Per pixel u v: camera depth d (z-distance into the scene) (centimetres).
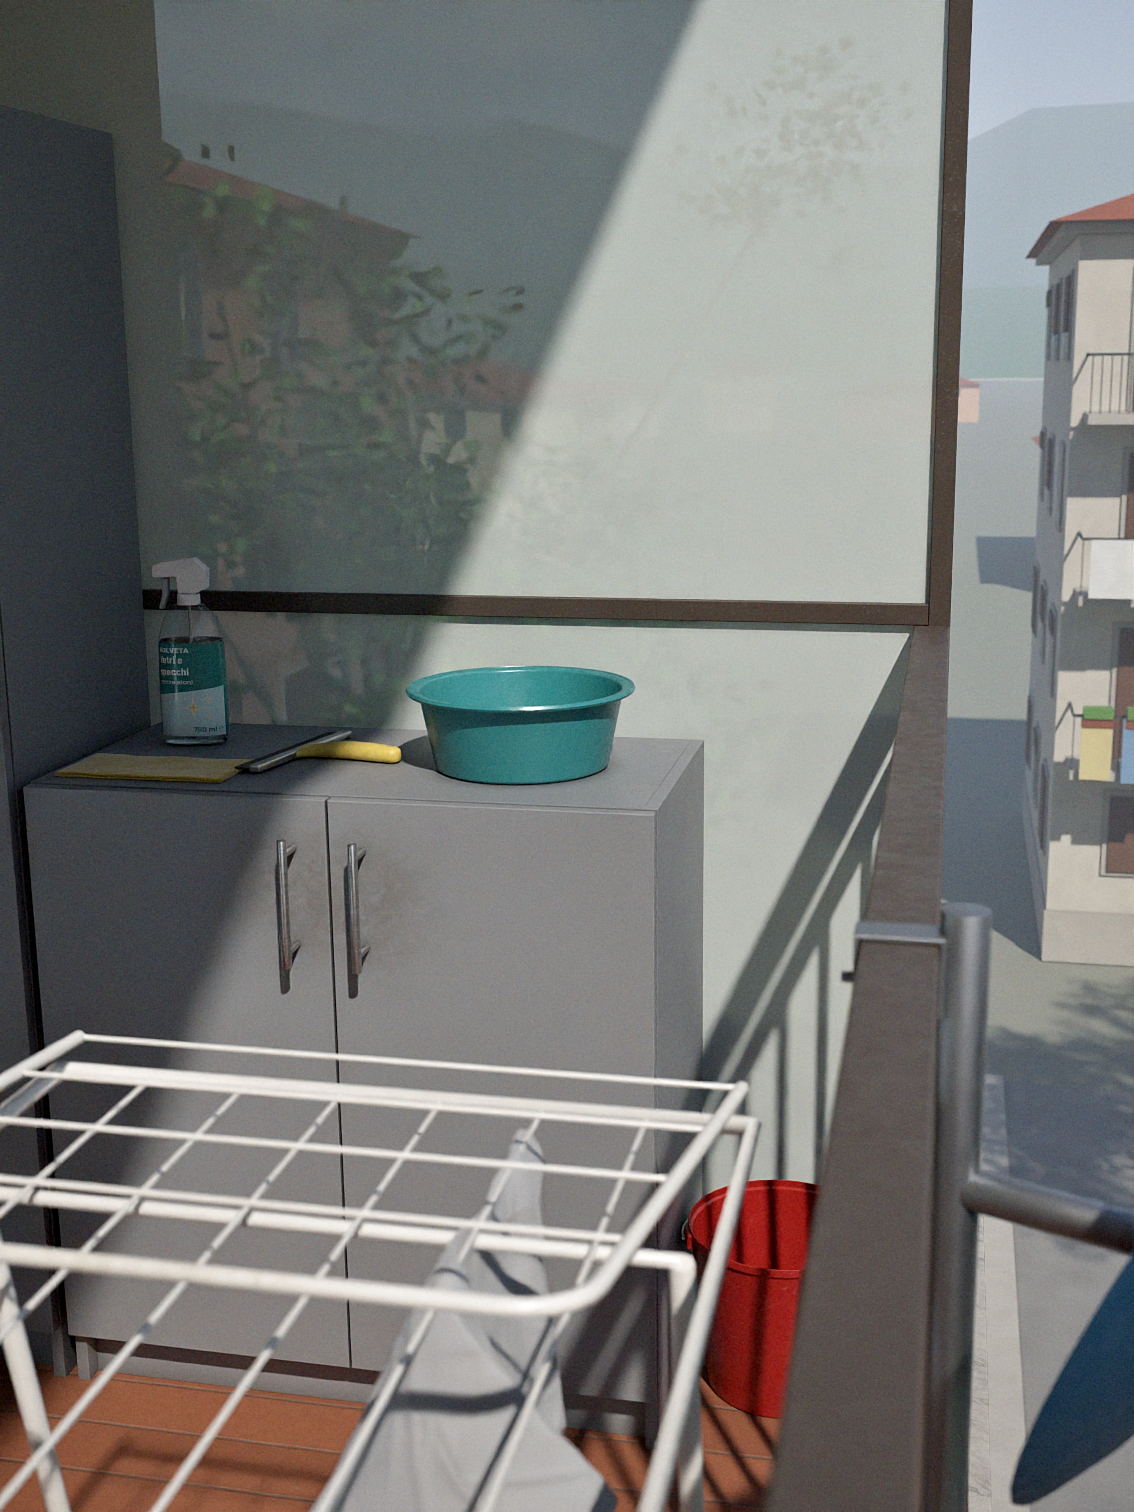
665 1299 230.3
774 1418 235.5
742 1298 230.9
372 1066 223.4
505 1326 110.6
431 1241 106.6
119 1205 111.0
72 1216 238.2
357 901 214.3
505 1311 81.1
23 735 229.3
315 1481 223.3
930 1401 116.4
